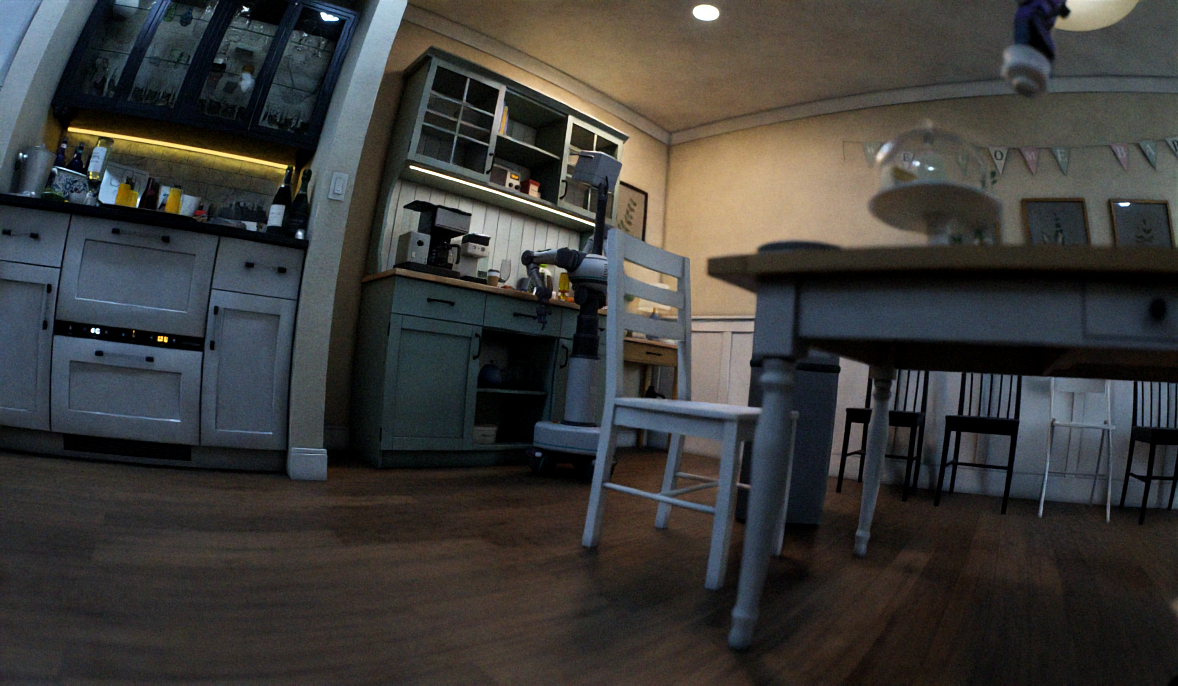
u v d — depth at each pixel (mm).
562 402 2986
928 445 2667
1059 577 999
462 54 2885
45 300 1018
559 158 3092
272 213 1719
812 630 961
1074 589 887
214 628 633
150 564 745
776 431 899
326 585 956
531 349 3097
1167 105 1363
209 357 1549
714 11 2479
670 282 4215
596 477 1535
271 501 1429
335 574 1026
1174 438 1211
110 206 1192
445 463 2516
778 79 3106
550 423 2613
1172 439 1220
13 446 937
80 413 1141
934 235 787
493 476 2441
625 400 1491
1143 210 1620
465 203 2975
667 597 1171
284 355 1776
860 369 3051
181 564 808
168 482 1289
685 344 1812
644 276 4150
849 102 3120
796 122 3467
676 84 3414
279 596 839
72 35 963
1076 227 1993
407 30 2592
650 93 3596
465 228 2501
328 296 1856
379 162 2594
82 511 815
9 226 859
